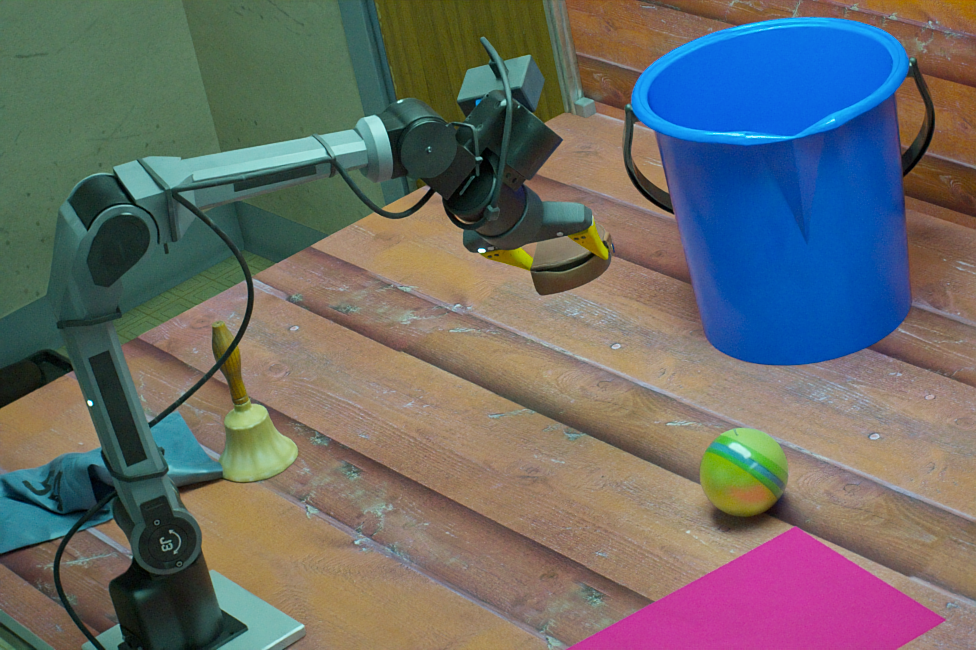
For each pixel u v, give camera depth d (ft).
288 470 8.354
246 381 8.954
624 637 7.176
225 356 7.320
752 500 7.487
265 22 14.521
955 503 7.456
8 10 14.411
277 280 9.620
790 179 7.993
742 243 8.177
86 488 8.205
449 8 13.063
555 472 8.040
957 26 8.595
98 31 14.830
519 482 8.027
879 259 8.271
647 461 7.996
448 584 7.585
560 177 9.963
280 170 6.992
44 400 9.101
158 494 7.174
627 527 7.682
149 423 7.376
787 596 7.203
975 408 7.901
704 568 7.410
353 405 8.662
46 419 8.970
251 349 9.162
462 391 8.611
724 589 7.294
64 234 6.981
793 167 7.956
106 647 7.533
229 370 8.262
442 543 7.793
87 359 7.014
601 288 9.083
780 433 7.994
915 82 8.317
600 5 10.127
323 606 7.600
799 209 8.054
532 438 8.252
